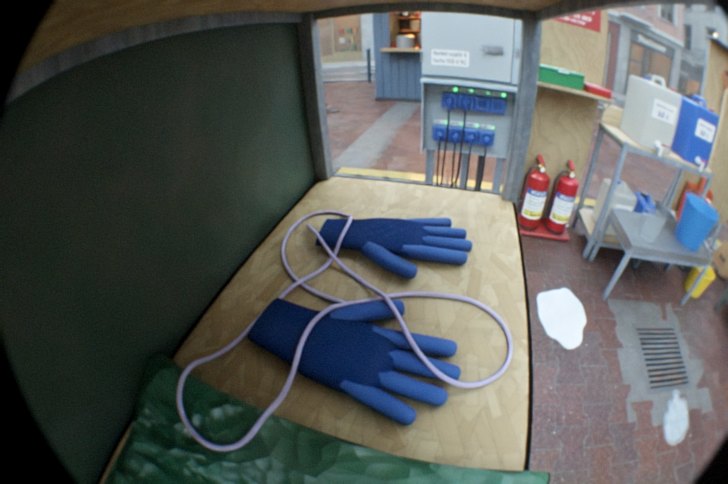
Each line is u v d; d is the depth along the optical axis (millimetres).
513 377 255
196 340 293
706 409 556
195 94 273
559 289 1410
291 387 257
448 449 203
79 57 110
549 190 1788
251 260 414
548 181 1589
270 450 178
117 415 174
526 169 1760
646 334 1120
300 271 395
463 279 374
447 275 381
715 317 957
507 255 406
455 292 356
